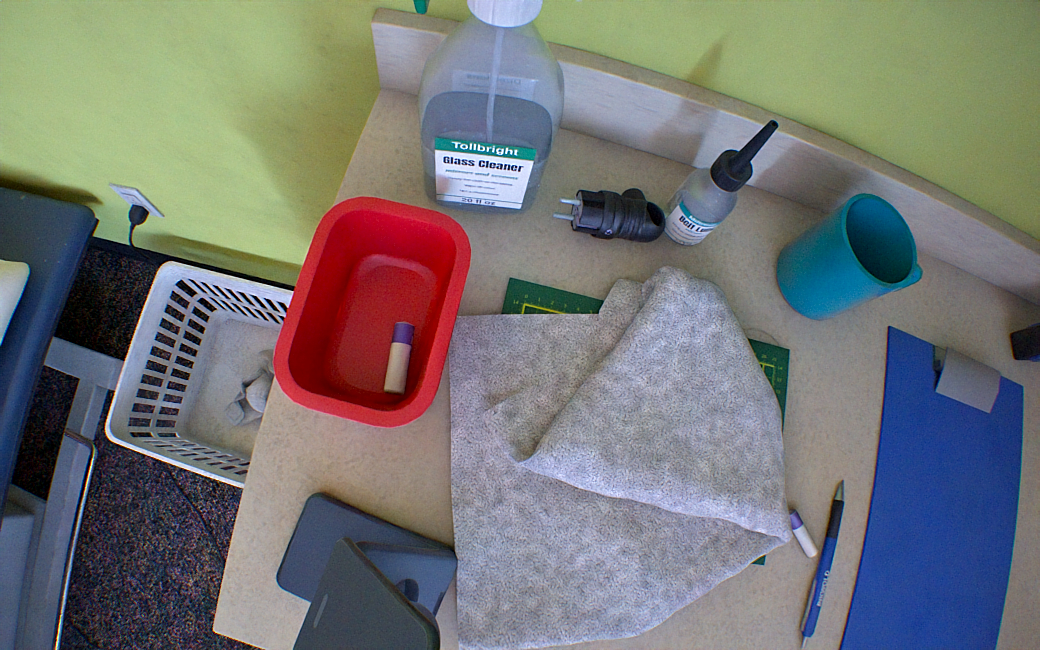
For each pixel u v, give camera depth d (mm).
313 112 511
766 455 350
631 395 354
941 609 356
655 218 398
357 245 365
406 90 426
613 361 357
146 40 420
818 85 332
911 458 391
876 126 348
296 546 319
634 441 342
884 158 377
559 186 421
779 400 390
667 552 334
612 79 365
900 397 405
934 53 266
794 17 285
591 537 332
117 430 898
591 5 323
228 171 679
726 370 363
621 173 432
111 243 1185
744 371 363
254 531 327
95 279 1238
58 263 797
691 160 434
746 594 351
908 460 390
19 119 603
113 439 872
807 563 361
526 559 335
